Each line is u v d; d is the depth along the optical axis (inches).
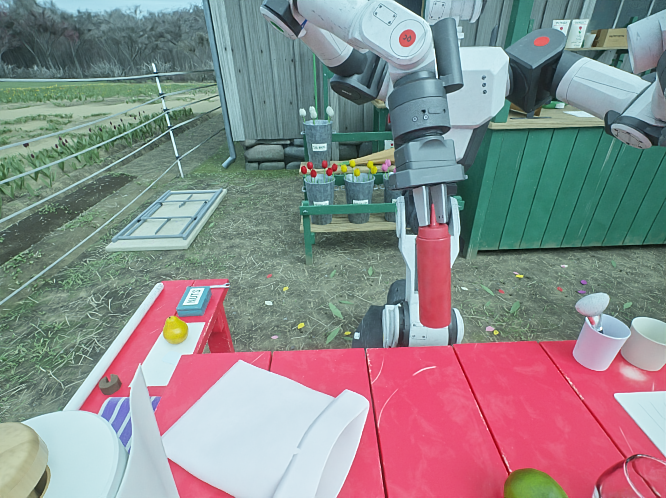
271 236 105.45
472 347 25.91
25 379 59.79
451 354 25.36
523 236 88.06
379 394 22.51
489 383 23.06
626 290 77.84
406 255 36.63
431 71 19.33
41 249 94.32
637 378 23.12
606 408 21.26
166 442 19.52
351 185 82.72
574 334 66.19
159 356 41.18
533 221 85.90
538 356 25.00
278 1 21.83
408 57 18.16
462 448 19.32
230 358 25.51
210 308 48.92
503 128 73.12
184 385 23.49
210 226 112.42
